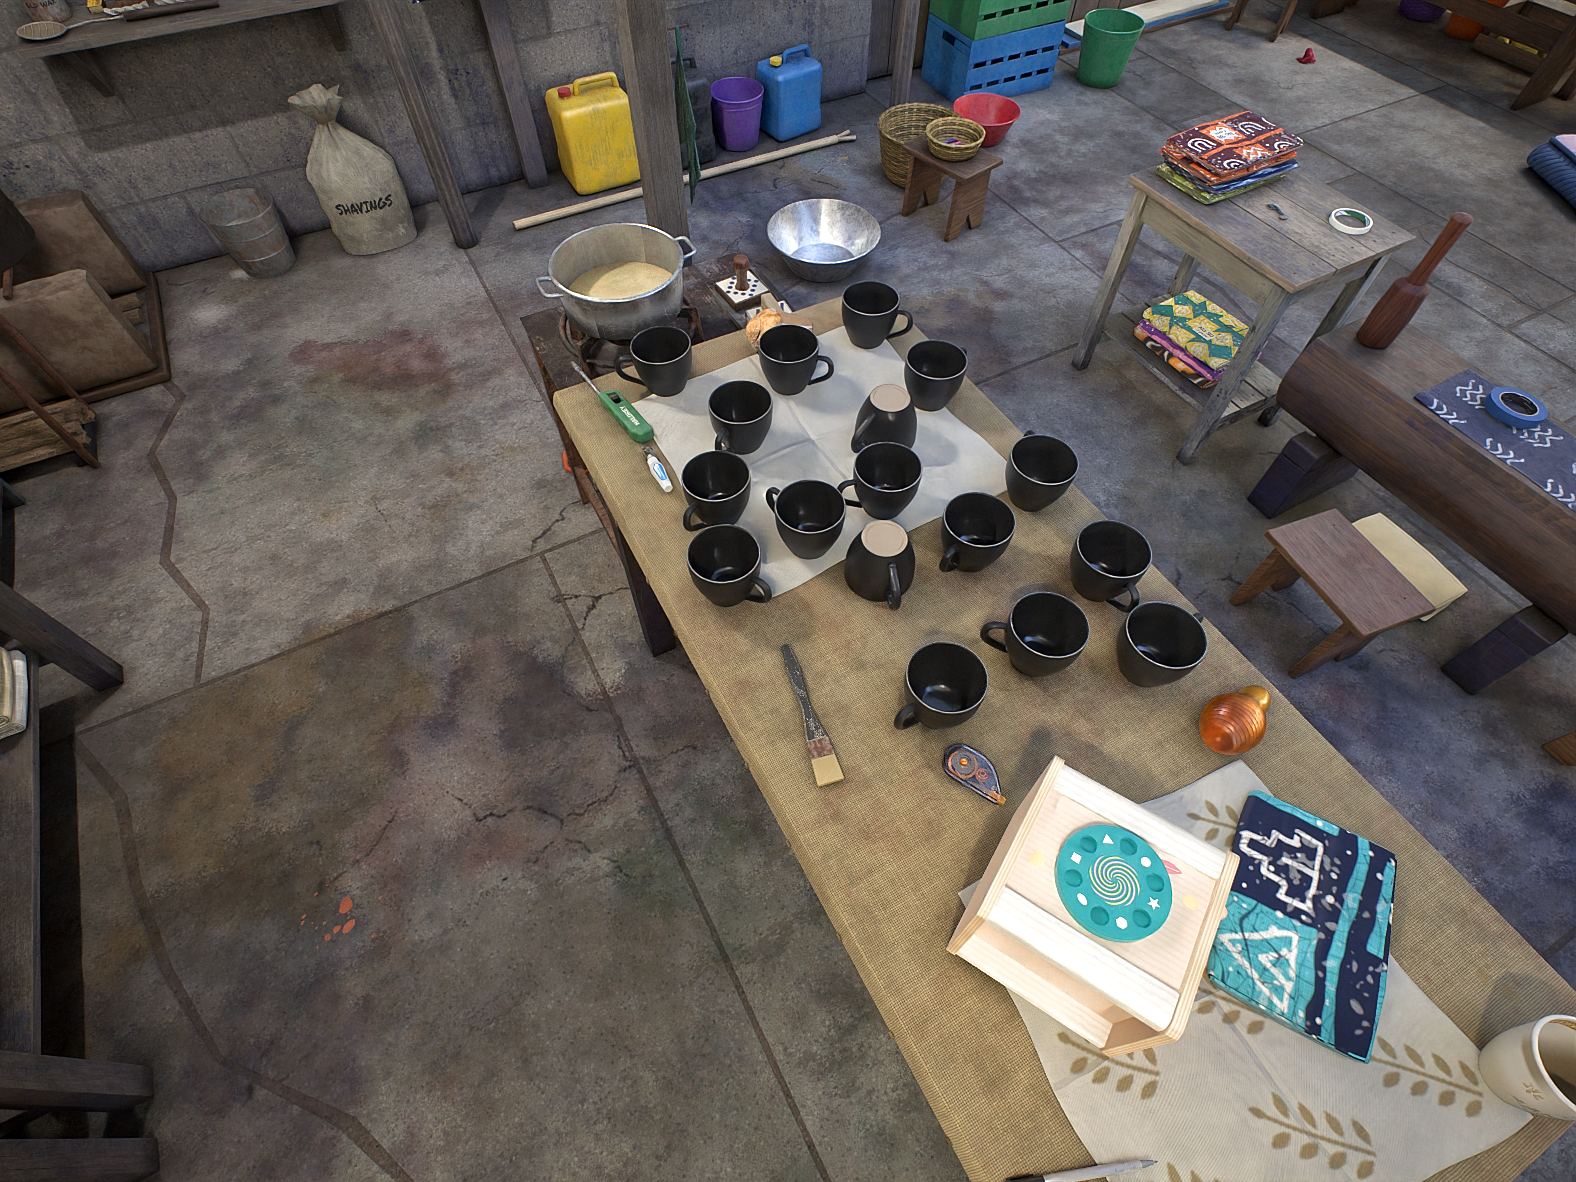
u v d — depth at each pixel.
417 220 3.050
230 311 2.727
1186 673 0.958
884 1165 1.385
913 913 0.861
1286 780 0.949
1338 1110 0.760
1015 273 2.873
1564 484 1.666
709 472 1.163
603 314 1.461
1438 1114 0.758
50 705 1.879
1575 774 1.799
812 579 1.113
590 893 1.641
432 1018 1.510
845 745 0.972
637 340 1.289
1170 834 0.731
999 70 3.515
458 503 2.241
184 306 2.742
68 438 2.214
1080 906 0.689
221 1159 1.385
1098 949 0.674
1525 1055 0.714
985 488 1.209
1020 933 0.685
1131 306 2.766
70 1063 1.290
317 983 1.543
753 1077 1.458
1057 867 0.708
